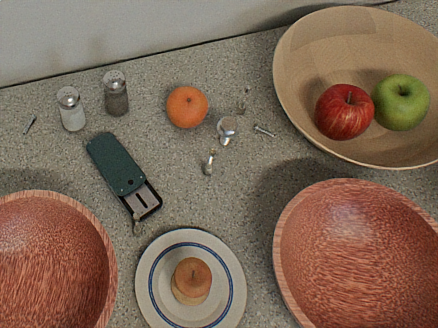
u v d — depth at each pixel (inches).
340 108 28.23
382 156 28.79
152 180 29.64
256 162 29.92
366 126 28.48
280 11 34.85
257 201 28.66
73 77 33.78
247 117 31.54
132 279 26.76
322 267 26.00
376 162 28.38
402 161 28.11
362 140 29.98
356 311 24.77
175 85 33.05
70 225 26.78
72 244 26.76
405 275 25.15
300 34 32.18
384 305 24.77
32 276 26.54
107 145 30.05
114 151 29.81
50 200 26.27
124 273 26.94
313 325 22.27
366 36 32.79
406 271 25.20
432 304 23.73
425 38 30.90
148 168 30.06
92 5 29.98
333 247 26.46
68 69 34.69
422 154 28.06
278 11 34.80
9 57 32.16
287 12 35.14
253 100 32.17
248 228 27.88
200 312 25.56
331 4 35.58
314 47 32.89
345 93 29.07
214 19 33.87
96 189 29.52
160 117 31.85
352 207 26.54
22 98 33.10
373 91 29.74
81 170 30.20
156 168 30.03
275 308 25.67
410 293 24.65
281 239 25.25
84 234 26.39
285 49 31.56
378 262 25.88
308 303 24.67
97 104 32.58
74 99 29.09
